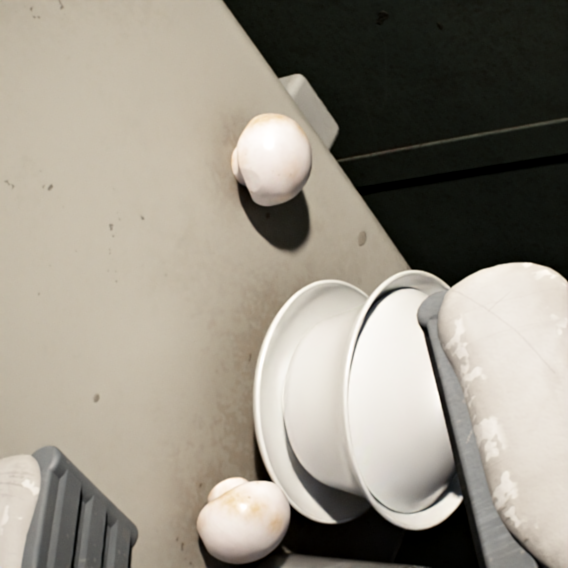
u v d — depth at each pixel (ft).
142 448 1.207
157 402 1.232
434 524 1.283
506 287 0.276
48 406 1.108
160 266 1.256
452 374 0.267
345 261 1.542
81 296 1.158
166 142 1.281
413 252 2.194
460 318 0.273
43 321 1.114
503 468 0.235
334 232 1.528
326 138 1.616
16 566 0.291
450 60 1.752
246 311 1.367
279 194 1.331
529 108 1.763
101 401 1.166
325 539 1.450
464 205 2.020
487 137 1.849
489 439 0.244
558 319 0.262
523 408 0.244
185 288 1.285
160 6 1.292
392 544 1.575
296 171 1.322
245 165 1.314
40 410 1.099
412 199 2.067
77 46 1.182
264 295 1.397
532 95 1.737
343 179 1.560
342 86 1.902
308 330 1.387
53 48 1.154
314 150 1.509
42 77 1.139
